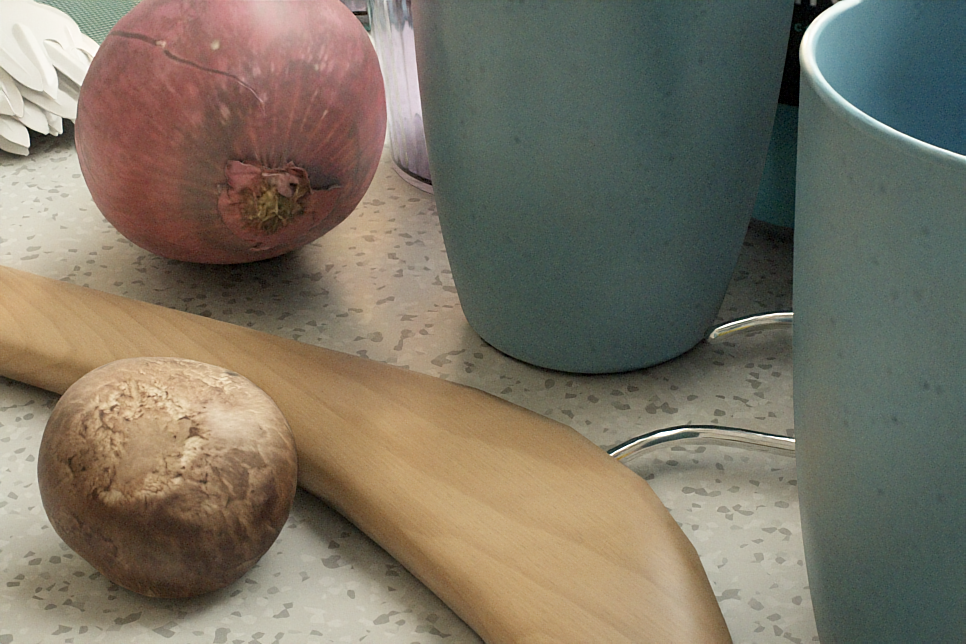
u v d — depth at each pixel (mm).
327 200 455
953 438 297
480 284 440
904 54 341
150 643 365
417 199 521
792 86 472
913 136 349
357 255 494
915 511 309
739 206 430
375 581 381
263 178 442
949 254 283
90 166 462
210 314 469
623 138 403
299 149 447
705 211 421
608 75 395
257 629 368
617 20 388
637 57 393
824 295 309
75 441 369
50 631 367
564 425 408
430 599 377
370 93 464
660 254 422
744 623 370
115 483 364
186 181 446
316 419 405
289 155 445
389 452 395
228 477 366
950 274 284
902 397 300
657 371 448
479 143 415
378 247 498
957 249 282
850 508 320
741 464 416
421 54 423
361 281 483
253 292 478
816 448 325
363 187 473
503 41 397
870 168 288
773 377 446
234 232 450
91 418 370
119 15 627
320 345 457
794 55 469
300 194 447
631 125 401
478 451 395
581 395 439
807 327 318
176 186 447
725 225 429
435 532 374
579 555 365
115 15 627
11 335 435
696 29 392
